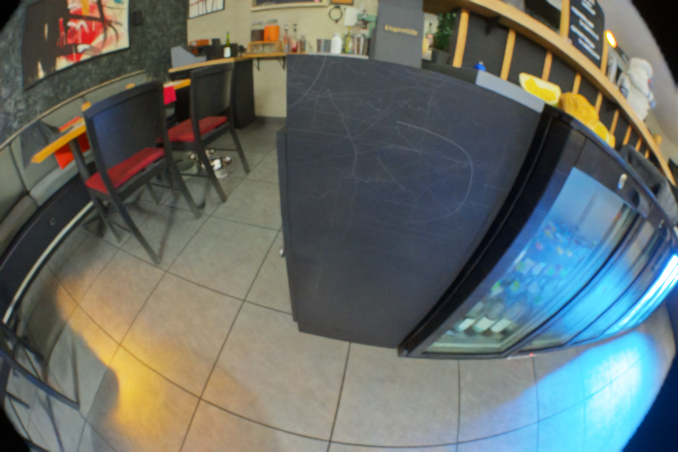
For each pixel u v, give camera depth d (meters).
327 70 0.264
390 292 0.538
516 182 0.300
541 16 1.017
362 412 0.590
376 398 0.630
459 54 0.518
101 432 0.278
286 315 0.876
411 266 0.464
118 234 1.102
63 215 0.923
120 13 0.953
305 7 1.789
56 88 0.718
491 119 0.248
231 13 1.884
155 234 1.144
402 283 0.507
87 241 1.008
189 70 2.060
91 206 1.223
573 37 0.331
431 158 0.311
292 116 0.317
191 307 0.843
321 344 0.791
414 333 0.657
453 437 0.473
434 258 0.436
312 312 0.688
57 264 0.797
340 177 0.367
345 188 0.379
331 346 0.786
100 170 0.620
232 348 0.739
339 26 1.898
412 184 0.346
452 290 0.484
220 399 0.578
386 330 0.680
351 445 0.495
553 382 0.516
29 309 0.463
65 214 0.942
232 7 1.828
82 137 1.053
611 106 0.314
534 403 0.476
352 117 0.301
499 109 0.235
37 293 0.575
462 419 0.523
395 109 0.280
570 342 0.516
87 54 0.874
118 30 1.066
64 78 0.760
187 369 0.636
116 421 0.358
